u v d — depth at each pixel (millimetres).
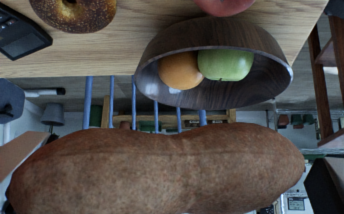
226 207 58
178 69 373
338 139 967
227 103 481
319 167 73
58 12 333
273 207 2399
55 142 52
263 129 65
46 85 2607
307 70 2161
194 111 3205
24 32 397
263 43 314
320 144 1089
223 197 56
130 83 2508
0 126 2638
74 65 517
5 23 378
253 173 57
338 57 955
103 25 350
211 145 57
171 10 361
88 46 452
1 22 378
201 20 322
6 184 58
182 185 53
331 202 66
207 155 55
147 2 348
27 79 2487
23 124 2974
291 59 471
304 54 1935
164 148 54
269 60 410
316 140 2971
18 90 2324
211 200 56
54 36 426
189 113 3204
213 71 345
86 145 50
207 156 55
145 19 381
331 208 66
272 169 59
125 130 57
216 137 59
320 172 72
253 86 454
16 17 368
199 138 58
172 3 348
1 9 352
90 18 335
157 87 452
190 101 486
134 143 53
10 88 2229
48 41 405
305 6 344
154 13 368
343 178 66
